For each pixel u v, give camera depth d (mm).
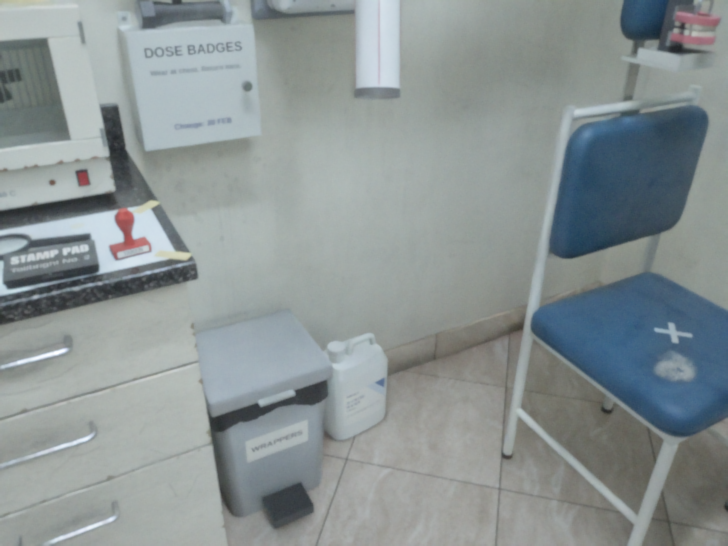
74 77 906
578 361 1302
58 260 810
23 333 799
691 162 1367
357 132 1516
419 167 1657
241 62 1215
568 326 1350
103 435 928
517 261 2025
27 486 904
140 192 1052
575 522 1488
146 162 1302
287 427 1402
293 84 1381
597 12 1713
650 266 1572
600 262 2251
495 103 1684
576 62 1759
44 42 1033
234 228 1472
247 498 1457
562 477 1608
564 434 1743
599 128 1193
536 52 1673
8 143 1037
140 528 1047
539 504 1532
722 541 1447
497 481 1594
